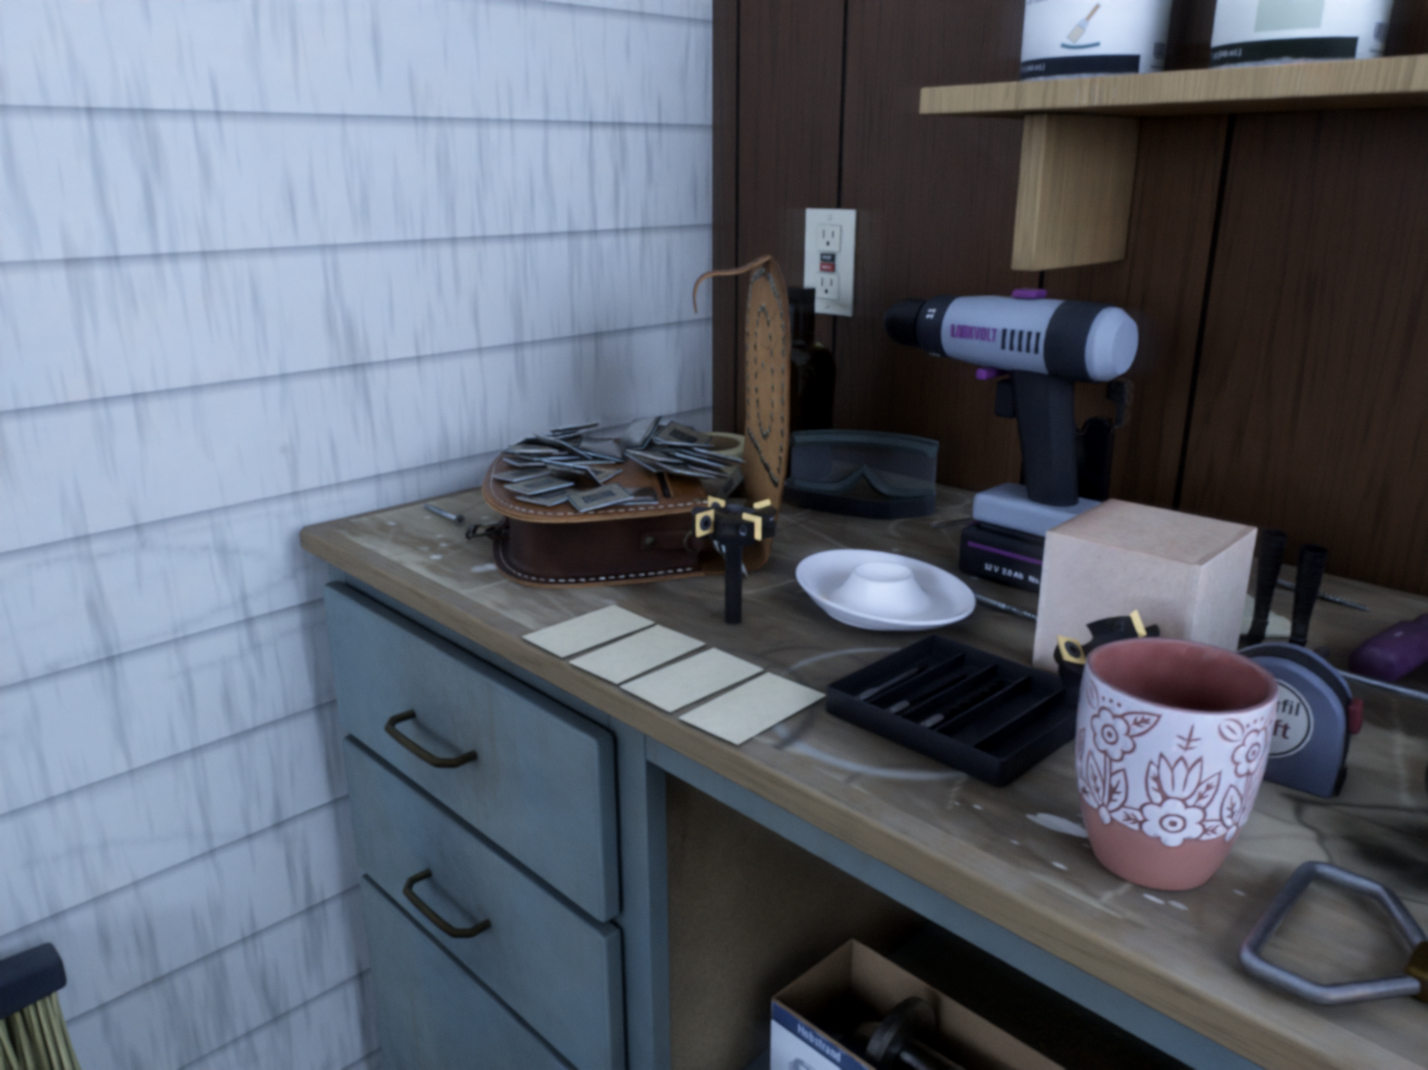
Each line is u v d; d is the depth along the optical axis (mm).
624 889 785
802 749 628
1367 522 878
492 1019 955
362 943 1218
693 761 689
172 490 961
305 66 955
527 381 1196
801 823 628
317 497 1057
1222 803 474
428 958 1030
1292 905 482
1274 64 717
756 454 1012
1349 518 887
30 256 845
